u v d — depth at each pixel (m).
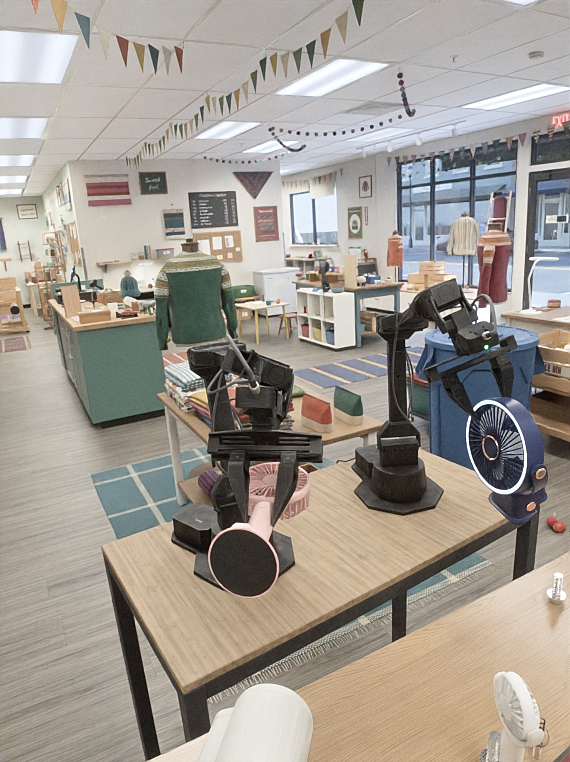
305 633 0.909
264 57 3.931
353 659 1.979
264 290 9.638
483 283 3.957
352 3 2.817
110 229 8.700
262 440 0.703
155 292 3.135
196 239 9.404
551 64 4.470
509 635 0.871
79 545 2.845
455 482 1.356
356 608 0.969
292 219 13.425
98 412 4.519
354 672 0.821
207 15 3.068
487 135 7.736
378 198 10.215
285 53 3.499
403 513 1.218
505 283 4.090
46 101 4.680
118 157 8.264
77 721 1.775
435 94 5.416
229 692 1.866
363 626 2.143
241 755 0.581
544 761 0.657
